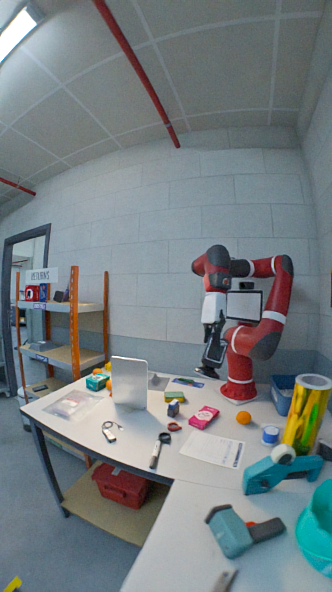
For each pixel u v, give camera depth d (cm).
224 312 63.3
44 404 77.4
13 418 164.2
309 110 65.1
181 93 84.0
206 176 118.1
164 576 16.0
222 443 59.2
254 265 91.2
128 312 139.2
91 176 152.2
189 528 27.4
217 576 15.3
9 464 102.0
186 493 38.5
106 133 120.6
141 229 135.0
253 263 91.5
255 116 94.5
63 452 134.7
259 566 15.7
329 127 53.8
